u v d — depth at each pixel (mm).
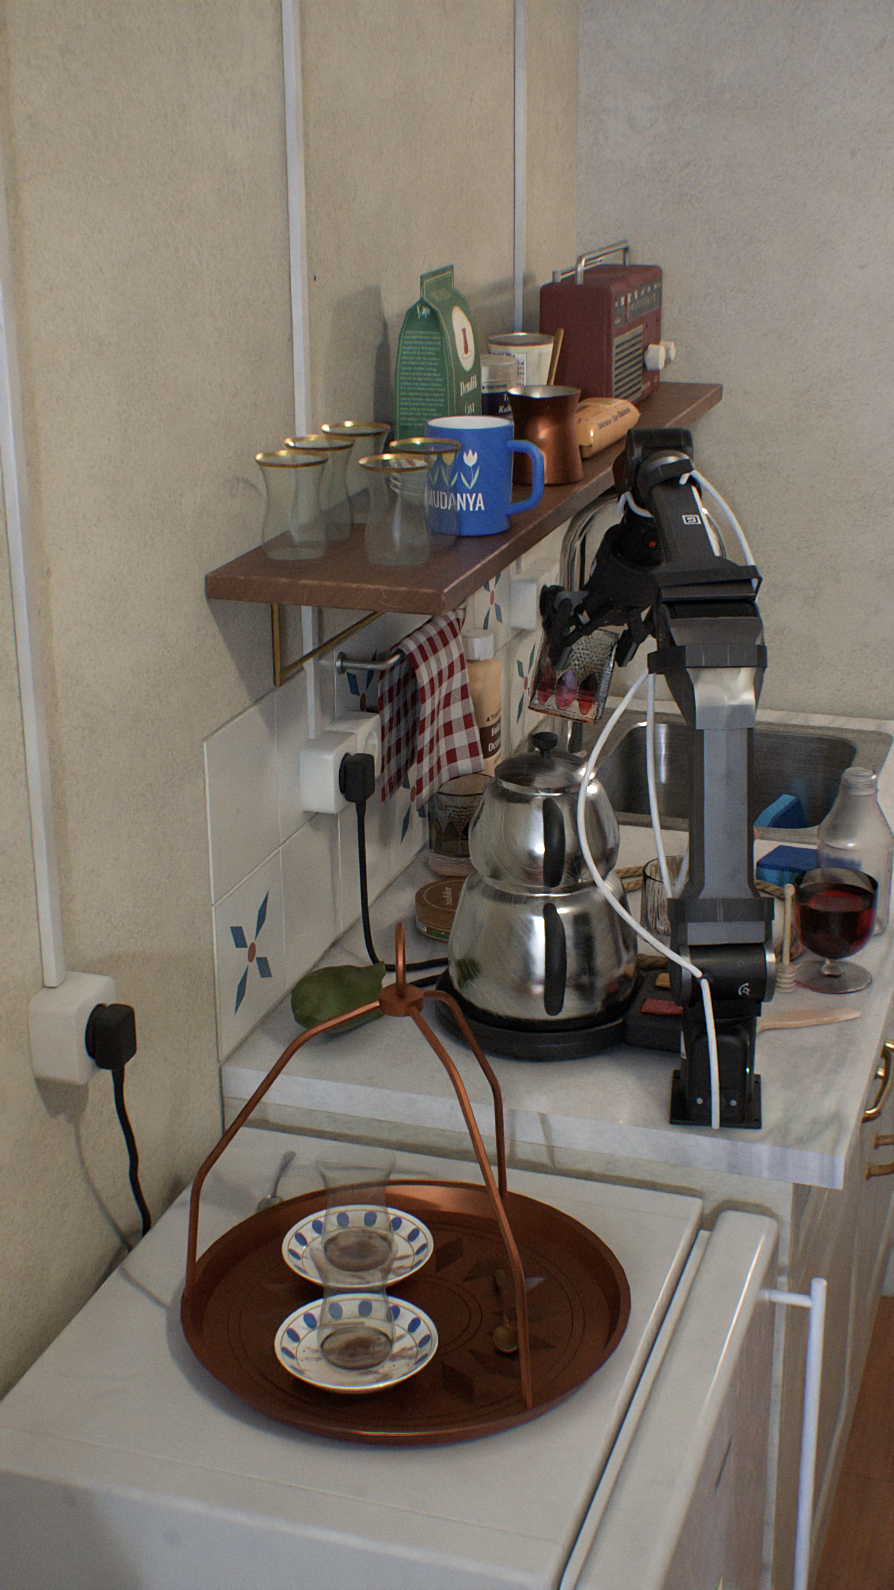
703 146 2688
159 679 1681
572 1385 1449
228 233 1724
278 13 1777
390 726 2153
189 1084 1820
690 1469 1406
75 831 1567
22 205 1404
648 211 2737
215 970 1844
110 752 1610
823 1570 2547
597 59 2694
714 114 2671
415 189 2151
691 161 2699
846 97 2614
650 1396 1485
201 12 1635
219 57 1674
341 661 2055
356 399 2047
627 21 2667
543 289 2376
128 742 1639
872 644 2832
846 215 2661
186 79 1621
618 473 2056
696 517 1858
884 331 2693
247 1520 1355
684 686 1729
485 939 1872
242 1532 1359
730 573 1782
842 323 2706
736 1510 1619
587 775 1790
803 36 2607
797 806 2759
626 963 1894
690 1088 1753
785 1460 1884
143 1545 1390
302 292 1859
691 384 2735
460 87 2257
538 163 2573
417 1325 1521
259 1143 1821
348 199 1974
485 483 1847
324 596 1713
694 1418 1455
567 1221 1654
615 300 2373
